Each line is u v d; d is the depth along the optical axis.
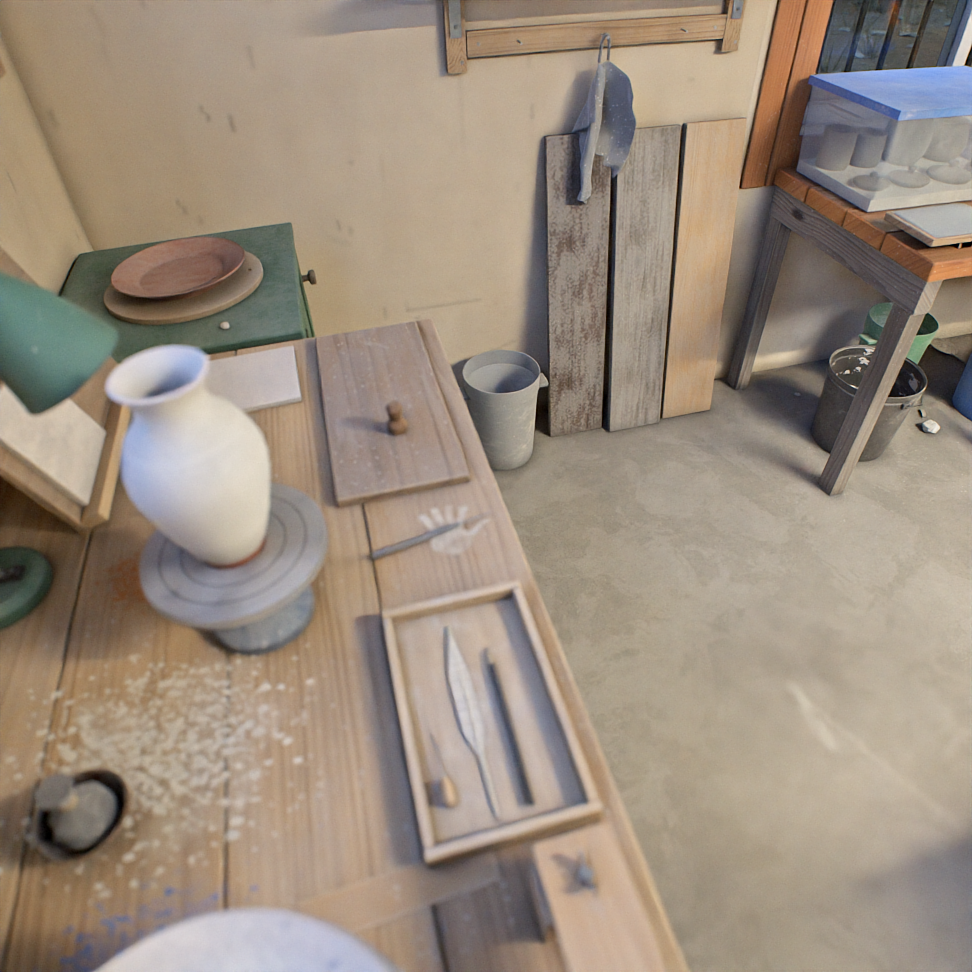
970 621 1.585
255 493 0.563
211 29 1.312
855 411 1.733
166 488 0.516
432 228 1.715
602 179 1.701
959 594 1.644
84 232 1.499
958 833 1.242
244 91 1.402
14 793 0.581
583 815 0.539
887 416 1.865
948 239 1.409
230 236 1.443
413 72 1.460
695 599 1.662
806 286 2.155
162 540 0.652
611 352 1.986
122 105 1.359
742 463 2.016
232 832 0.555
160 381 0.535
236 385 1.015
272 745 0.612
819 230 1.724
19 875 0.534
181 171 1.475
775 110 1.713
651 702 1.467
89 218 1.488
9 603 0.711
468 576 0.749
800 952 1.116
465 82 1.501
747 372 2.238
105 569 0.770
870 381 1.659
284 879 0.529
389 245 1.717
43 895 0.521
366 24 1.376
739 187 1.851
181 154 1.451
